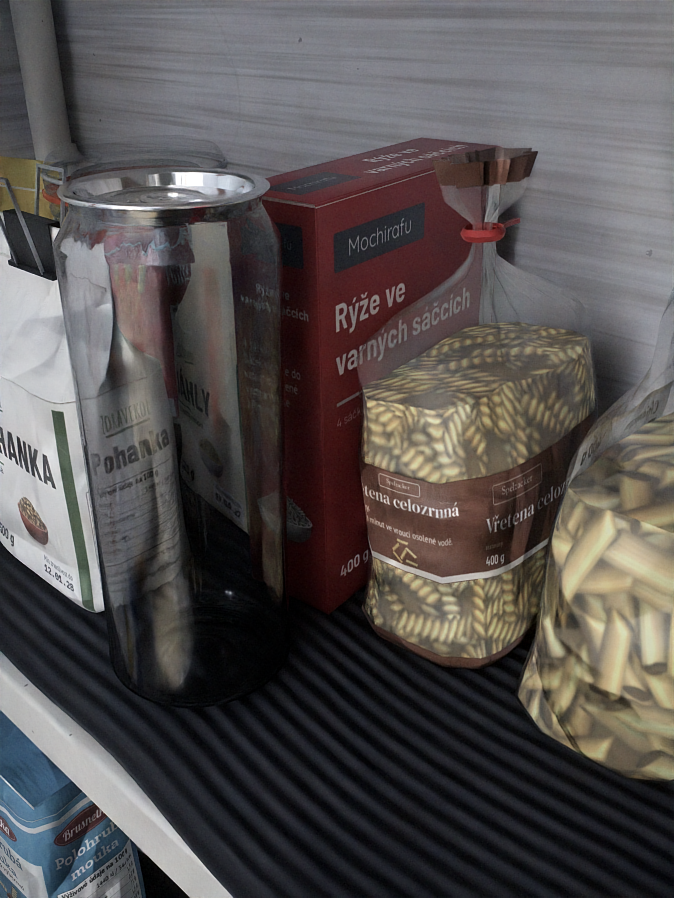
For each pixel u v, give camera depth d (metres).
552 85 0.354
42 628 0.347
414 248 0.324
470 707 0.307
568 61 0.346
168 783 0.279
